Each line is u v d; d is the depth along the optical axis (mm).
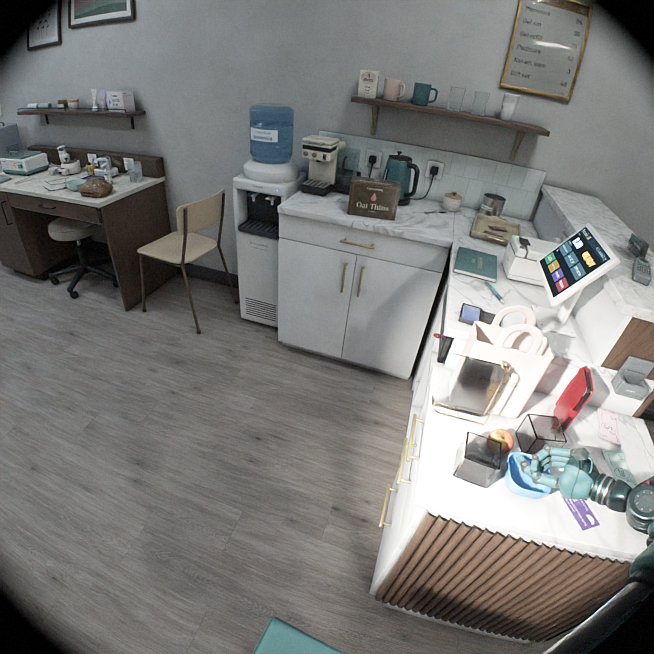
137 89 2097
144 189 2253
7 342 2046
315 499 1503
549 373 997
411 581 974
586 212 1428
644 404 951
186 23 1802
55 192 2038
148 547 1275
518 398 910
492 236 1544
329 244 1716
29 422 1631
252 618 1131
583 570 722
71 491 1400
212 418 1783
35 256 2466
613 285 895
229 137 2114
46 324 2217
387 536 1162
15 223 2252
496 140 1711
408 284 1707
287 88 1866
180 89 2027
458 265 1299
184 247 1990
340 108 1849
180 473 1534
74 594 1098
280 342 2288
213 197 1973
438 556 855
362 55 1677
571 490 672
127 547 1263
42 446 1542
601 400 990
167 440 1658
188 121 2128
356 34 1630
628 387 885
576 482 669
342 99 1821
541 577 778
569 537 694
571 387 910
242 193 1982
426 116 1750
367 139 1889
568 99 1496
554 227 1501
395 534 997
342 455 1684
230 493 1488
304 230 1715
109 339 2166
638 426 953
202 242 2297
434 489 773
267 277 2167
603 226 1303
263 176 1839
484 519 728
